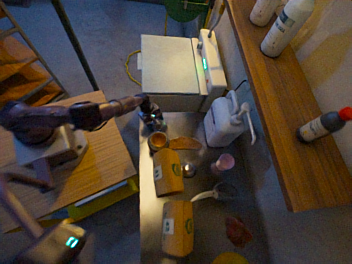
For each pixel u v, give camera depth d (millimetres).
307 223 599
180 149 915
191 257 735
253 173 908
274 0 567
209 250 757
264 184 822
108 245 1382
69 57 2003
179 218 610
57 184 801
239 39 603
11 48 1379
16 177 488
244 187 897
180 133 951
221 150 956
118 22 2361
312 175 440
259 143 849
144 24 2436
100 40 2183
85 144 849
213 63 1122
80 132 867
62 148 700
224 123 767
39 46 1989
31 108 506
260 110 502
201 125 995
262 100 509
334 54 494
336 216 503
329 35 506
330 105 510
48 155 682
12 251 1267
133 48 2228
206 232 783
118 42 2223
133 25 2390
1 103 1414
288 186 416
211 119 865
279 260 739
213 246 766
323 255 546
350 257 471
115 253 1370
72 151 744
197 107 1255
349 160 466
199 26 1750
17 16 2098
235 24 629
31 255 250
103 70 2017
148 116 811
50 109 482
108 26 2299
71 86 1865
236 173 919
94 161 868
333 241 514
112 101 552
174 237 599
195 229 779
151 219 764
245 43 597
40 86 1530
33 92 1503
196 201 827
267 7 587
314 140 447
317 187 429
